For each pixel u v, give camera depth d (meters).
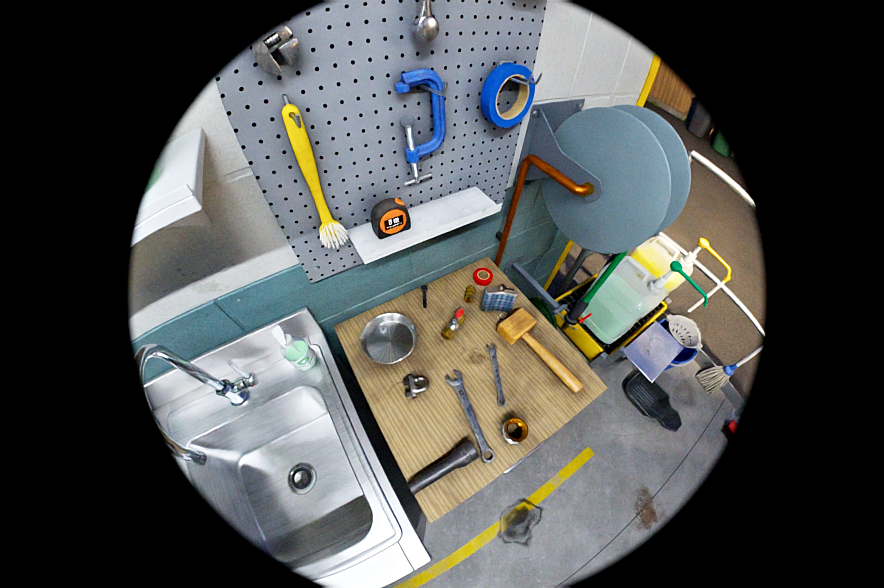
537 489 1.267
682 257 1.237
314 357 0.684
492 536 1.144
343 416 0.628
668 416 1.447
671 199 0.548
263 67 0.272
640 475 1.295
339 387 0.670
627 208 0.555
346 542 0.556
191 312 0.502
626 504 1.214
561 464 1.335
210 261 0.457
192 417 0.591
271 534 0.630
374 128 0.433
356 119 0.407
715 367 1.502
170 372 0.549
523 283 1.388
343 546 0.513
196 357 0.577
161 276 0.415
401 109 0.433
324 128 0.391
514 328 0.758
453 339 0.782
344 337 0.771
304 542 0.632
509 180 0.750
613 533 1.134
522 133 0.645
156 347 0.385
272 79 0.306
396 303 0.844
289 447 0.775
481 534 1.149
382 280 0.771
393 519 0.513
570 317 0.961
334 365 0.702
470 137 0.547
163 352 0.404
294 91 0.332
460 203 0.618
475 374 0.726
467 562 1.078
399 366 0.730
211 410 0.608
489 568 1.063
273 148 0.371
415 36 0.340
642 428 1.440
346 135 0.417
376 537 0.493
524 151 0.687
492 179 0.675
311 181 0.423
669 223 0.574
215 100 0.297
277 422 0.722
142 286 0.399
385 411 0.662
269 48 0.261
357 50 0.334
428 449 0.618
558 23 0.459
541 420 0.664
